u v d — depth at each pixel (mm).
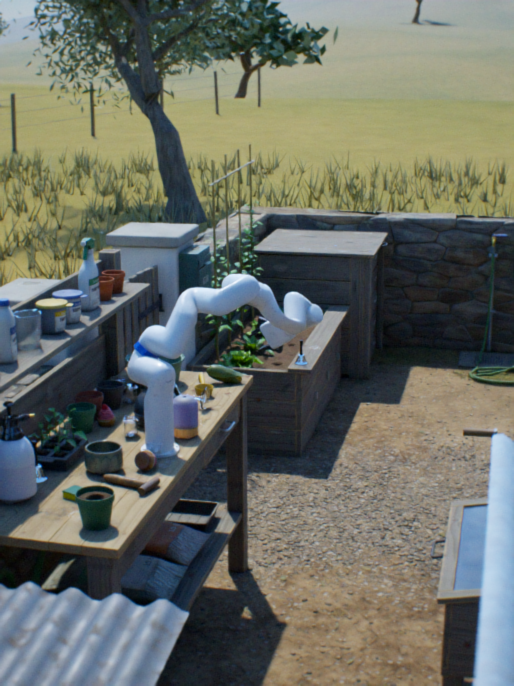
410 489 5403
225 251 6753
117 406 4019
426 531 4938
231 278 3645
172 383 3536
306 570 4586
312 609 4262
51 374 3921
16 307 3609
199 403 4087
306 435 5956
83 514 3011
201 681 3766
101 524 3018
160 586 3734
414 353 7729
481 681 644
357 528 4975
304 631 4098
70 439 3524
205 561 4063
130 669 1553
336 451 5919
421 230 7681
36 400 3800
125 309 5134
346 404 6680
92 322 3836
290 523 5034
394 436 6131
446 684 2787
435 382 7086
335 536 4899
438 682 3735
